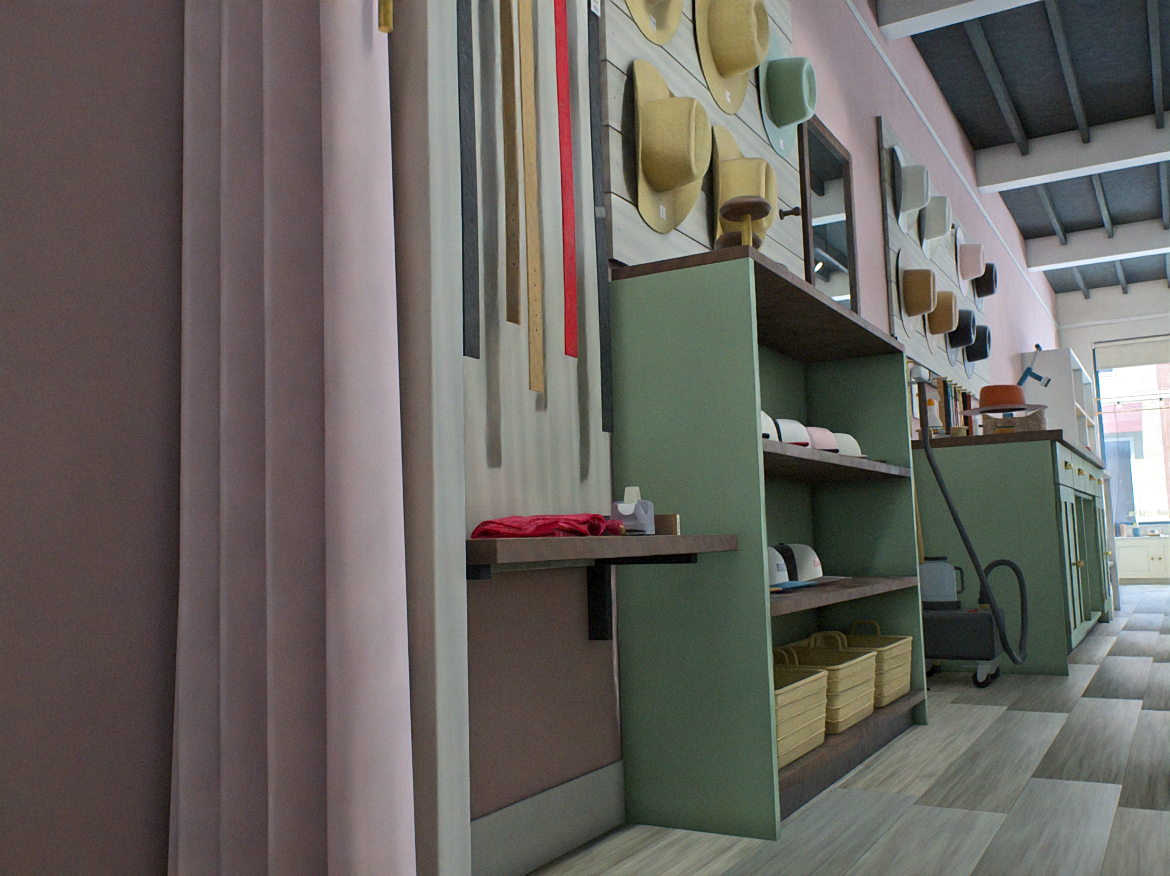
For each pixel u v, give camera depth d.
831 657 2.617
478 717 1.621
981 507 3.992
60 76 1.083
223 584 1.040
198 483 1.081
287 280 1.072
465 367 1.632
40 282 1.046
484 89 1.741
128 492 1.114
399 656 1.062
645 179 2.248
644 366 2.043
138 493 1.125
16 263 1.025
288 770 1.019
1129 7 4.867
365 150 1.082
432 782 1.128
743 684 1.889
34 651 1.010
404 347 1.196
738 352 1.944
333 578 1.010
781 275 2.105
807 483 3.097
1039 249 8.639
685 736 1.939
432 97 1.215
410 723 1.069
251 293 1.100
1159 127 6.083
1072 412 7.641
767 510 2.781
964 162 6.242
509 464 1.718
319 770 1.059
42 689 1.014
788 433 2.490
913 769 2.364
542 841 1.738
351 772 0.994
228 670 1.035
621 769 1.991
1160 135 6.098
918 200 4.411
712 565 1.938
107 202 1.120
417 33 1.223
